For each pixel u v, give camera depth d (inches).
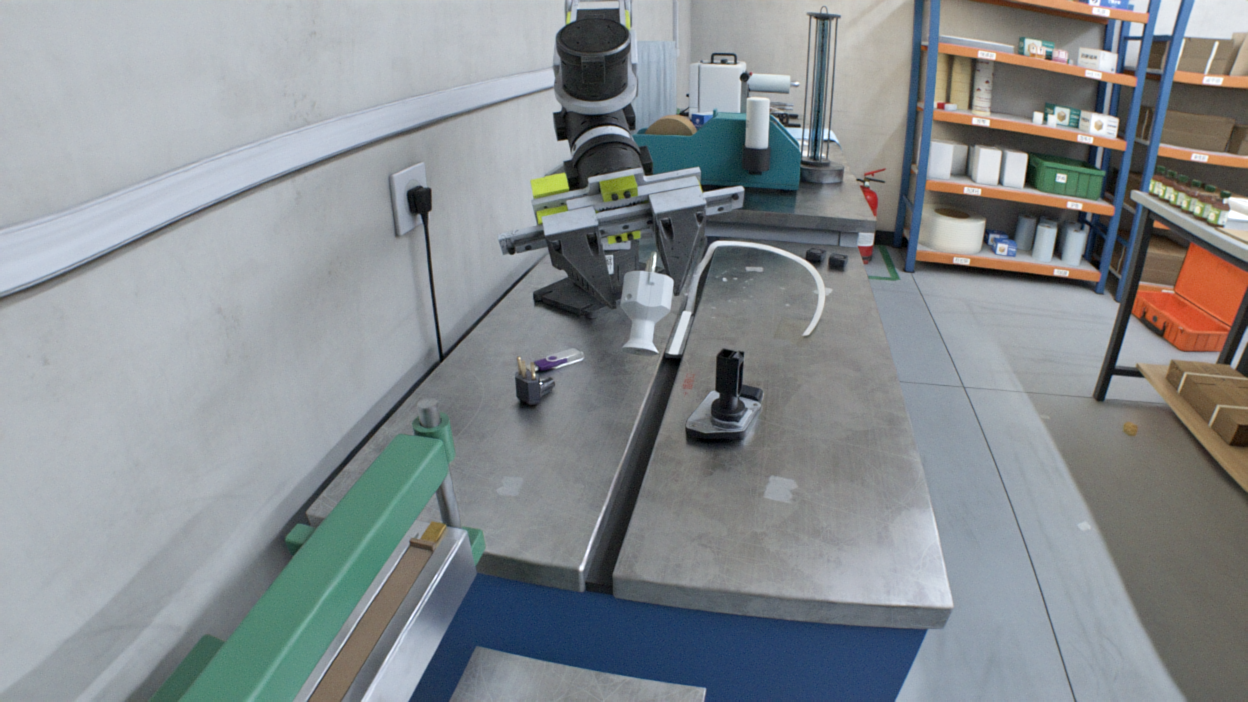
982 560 57.55
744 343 34.32
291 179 24.18
